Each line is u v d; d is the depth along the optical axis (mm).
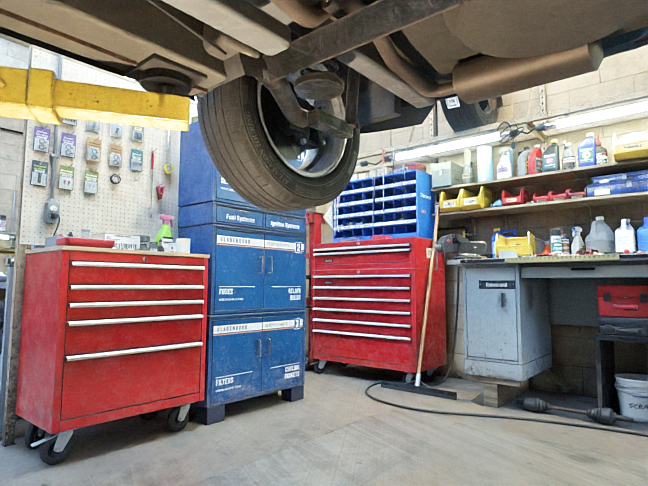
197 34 1068
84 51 1064
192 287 2419
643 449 2167
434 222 3811
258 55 1189
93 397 2028
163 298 2314
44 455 1922
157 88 1175
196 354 2442
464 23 1184
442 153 4015
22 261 2265
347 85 1581
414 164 3730
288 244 3062
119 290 2144
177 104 1139
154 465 1951
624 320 2607
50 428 1898
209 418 2518
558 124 3016
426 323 3503
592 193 2997
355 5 1191
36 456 2047
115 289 2130
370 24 1049
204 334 2484
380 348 3563
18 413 2155
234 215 2725
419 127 4218
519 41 1270
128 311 2171
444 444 2223
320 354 3952
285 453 2096
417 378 3285
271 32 1013
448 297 3908
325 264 4011
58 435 1959
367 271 3696
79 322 1980
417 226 3587
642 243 2854
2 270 5991
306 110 1527
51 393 1919
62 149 2418
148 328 2243
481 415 2689
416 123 1869
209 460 2009
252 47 1065
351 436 2335
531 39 1260
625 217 3121
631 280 3014
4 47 6152
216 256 2609
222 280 2631
